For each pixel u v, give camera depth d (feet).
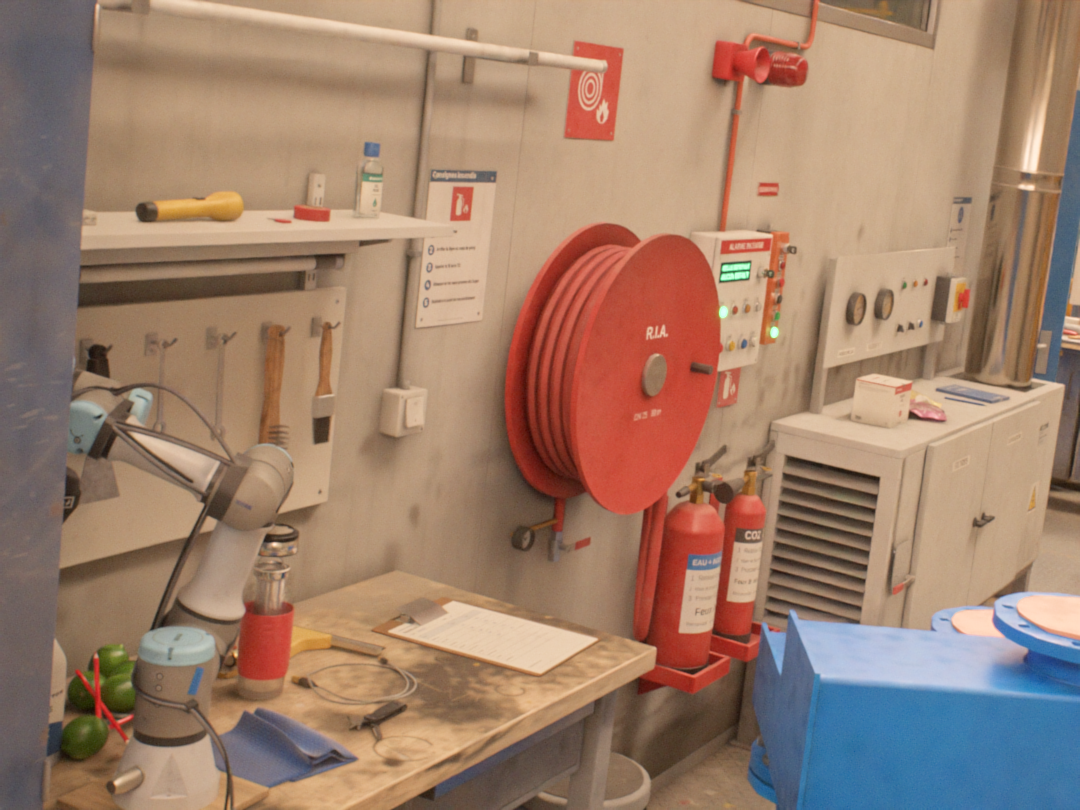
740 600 13.913
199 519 6.713
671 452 11.614
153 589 8.235
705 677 12.995
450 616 9.320
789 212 14.496
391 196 9.406
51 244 5.496
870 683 7.751
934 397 17.316
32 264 5.440
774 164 14.037
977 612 9.731
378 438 9.690
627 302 10.659
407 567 10.184
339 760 7.268
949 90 17.776
